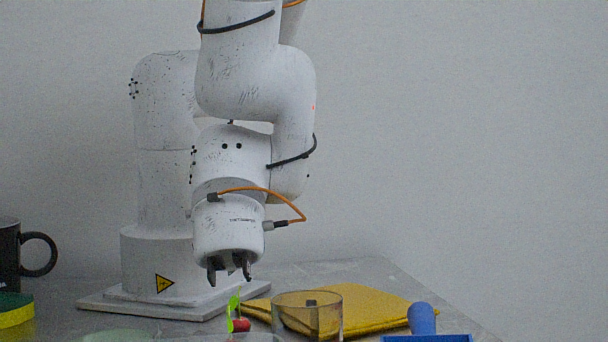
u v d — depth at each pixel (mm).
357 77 1796
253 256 1395
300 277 1713
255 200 1408
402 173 1827
